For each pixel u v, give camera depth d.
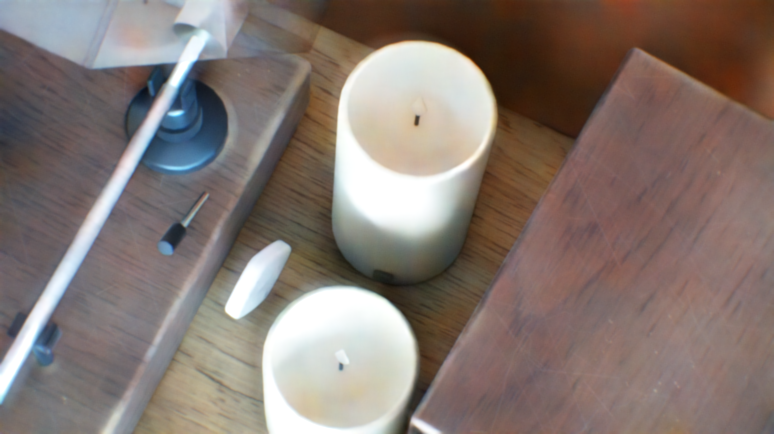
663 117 0.685
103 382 0.816
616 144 0.680
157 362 0.840
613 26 0.888
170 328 0.834
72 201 0.849
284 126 0.886
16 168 0.854
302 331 0.813
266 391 0.811
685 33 0.863
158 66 0.817
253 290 0.873
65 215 0.846
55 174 0.854
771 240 0.668
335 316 0.817
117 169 0.801
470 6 0.937
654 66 0.693
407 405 0.801
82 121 0.865
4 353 0.819
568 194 0.671
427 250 0.869
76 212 0.847
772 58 0.847
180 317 0.845
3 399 0.811
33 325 0.771
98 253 0.840
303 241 0.924
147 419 0.884
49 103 0.868
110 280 0.835
